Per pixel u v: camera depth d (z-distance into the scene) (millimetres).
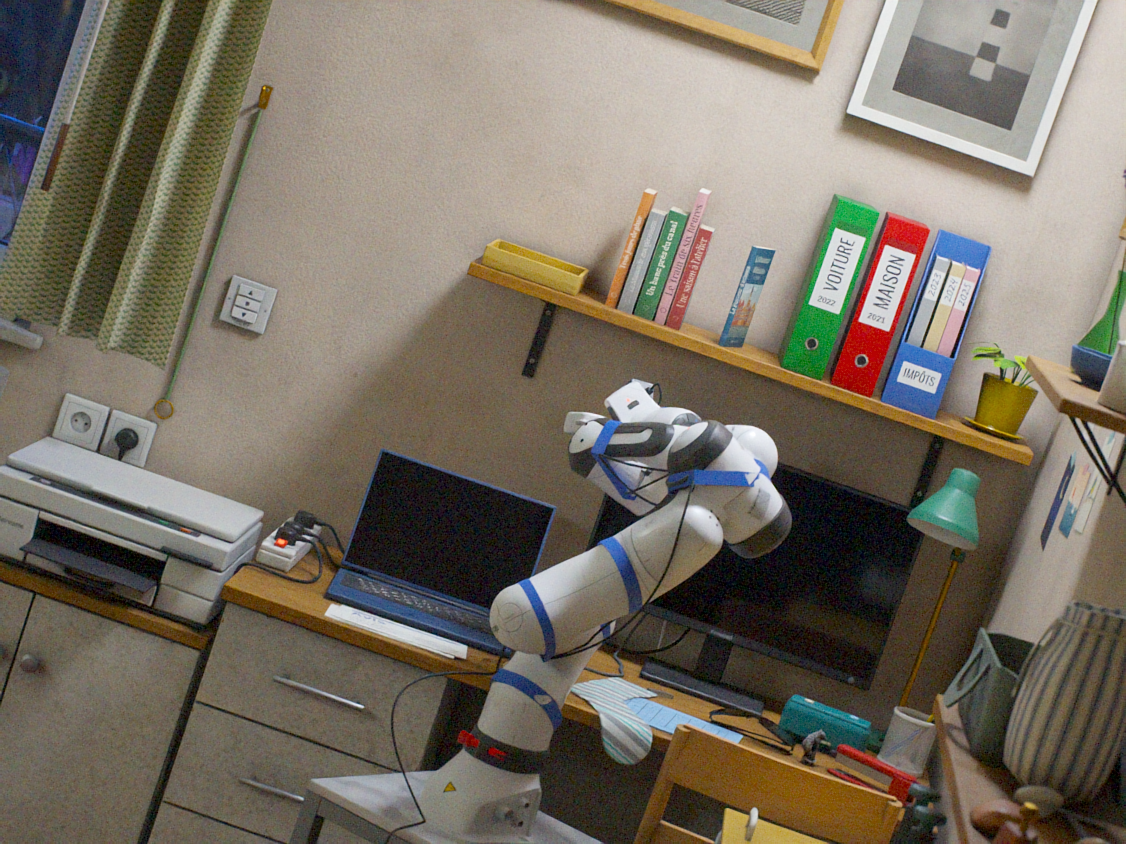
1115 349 4093
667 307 5373
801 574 5425
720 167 5528
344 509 5649
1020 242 5502
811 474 5410
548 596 4600
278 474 5651
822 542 5416
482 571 5417
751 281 5357
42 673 5296
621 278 5374
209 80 5446
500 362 5597
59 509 5290
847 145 5507
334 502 5649
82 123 5445
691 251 5355
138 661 5281
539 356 5585
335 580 5284
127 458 5660
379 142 5570
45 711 5303
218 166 5451
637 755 5014
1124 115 5464
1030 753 3446
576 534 5621
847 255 5299
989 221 5502
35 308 5509
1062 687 3428
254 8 5448
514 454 5614
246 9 5445
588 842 4843
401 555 5411
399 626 5144
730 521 4608
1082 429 5115
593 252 5562
